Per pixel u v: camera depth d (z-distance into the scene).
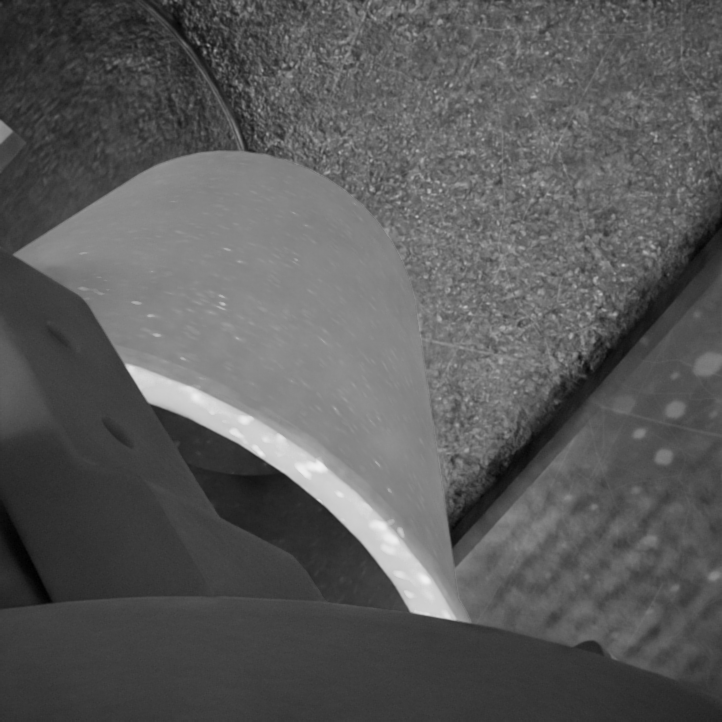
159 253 0.182
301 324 0.178
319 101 0.550
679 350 0.571
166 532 0.083
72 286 0.168
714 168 0.560
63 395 0.094
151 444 0.099
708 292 0.561
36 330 0.099
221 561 0.084
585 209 0.567
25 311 0.101
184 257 0.182
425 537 0.162
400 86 0.548
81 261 0.178
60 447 0.089
